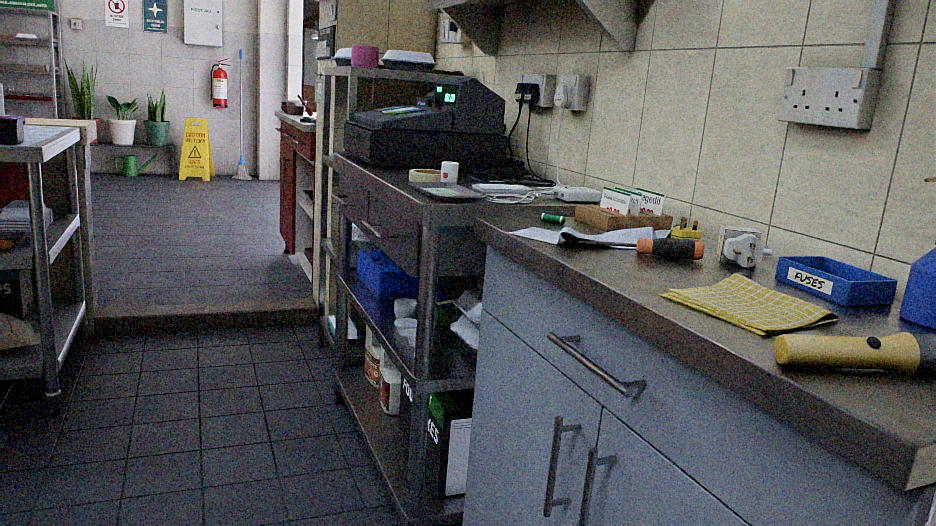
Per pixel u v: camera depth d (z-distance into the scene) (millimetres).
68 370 2339
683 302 799
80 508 1615
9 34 6032
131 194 5640
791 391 594
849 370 631
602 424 931
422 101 2059
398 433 1877
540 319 1092
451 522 1543
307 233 3656
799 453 622
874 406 554
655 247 1040
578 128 1684
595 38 1602
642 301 803
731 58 1199
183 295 3226
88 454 1845
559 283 974
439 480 1574
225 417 2117
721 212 1235
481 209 1344
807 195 1057
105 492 1687
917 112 886
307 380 2429
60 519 1568
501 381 1237
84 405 2109
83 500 1647
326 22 2670
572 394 1004
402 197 1417
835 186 1009
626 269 952
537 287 1098
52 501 1630
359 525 1652
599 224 1232
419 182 1480
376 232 1489
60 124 2438
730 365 664
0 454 1807
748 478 682
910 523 522
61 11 6145
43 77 6229
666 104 1369
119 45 6407
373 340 2140
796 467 626
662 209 1264
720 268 1004
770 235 1129
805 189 1060
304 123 3019
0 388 2165
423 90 2670
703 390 742
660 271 956
